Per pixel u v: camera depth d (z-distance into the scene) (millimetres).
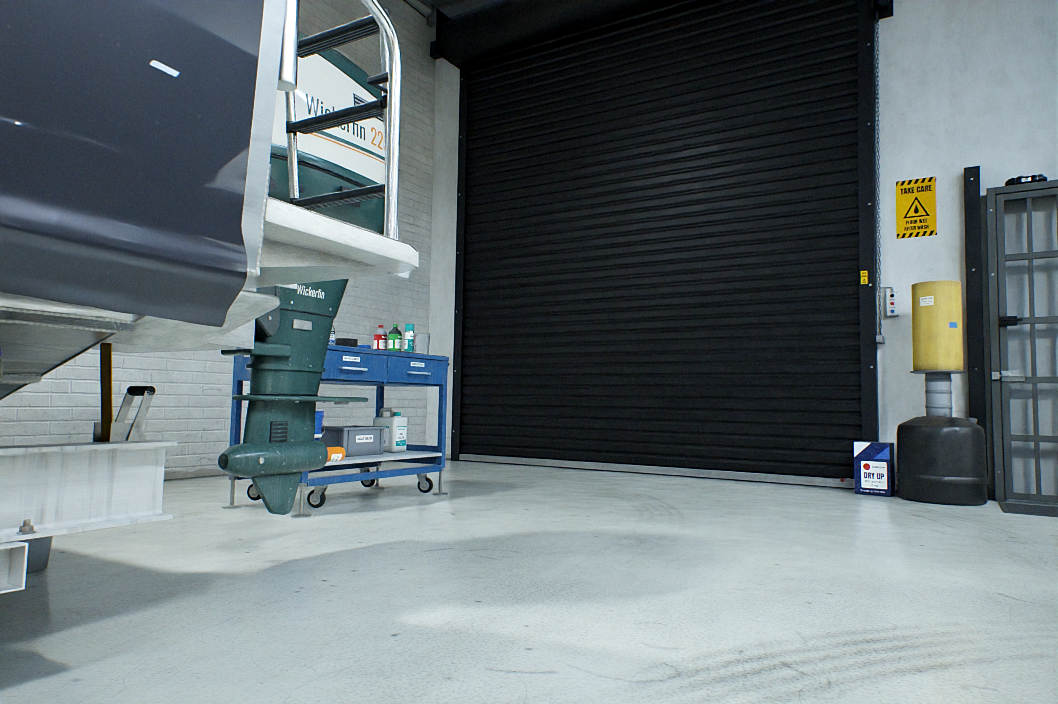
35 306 1353
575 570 2635
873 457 5165
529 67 7342
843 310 5642
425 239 7846
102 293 1130
